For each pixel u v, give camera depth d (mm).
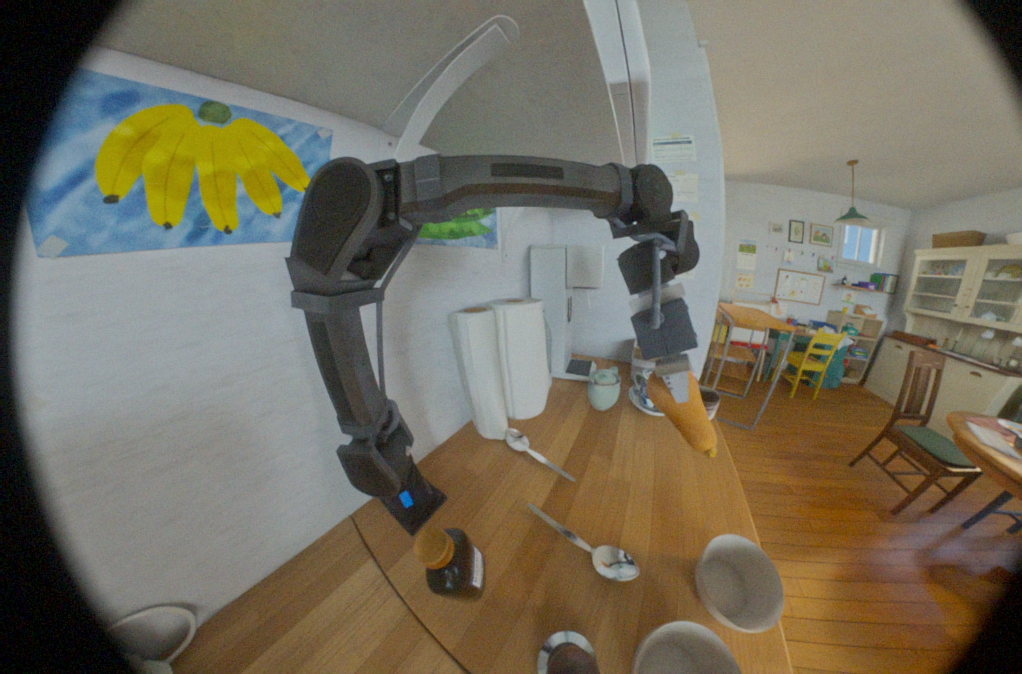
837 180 756
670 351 166
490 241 419
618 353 726
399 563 126
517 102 166
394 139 181
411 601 91
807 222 1282
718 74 512
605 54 132
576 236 682
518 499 243
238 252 73
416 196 109
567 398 508
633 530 182
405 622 69
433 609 89
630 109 190
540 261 522
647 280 185
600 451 332
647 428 376
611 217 183
